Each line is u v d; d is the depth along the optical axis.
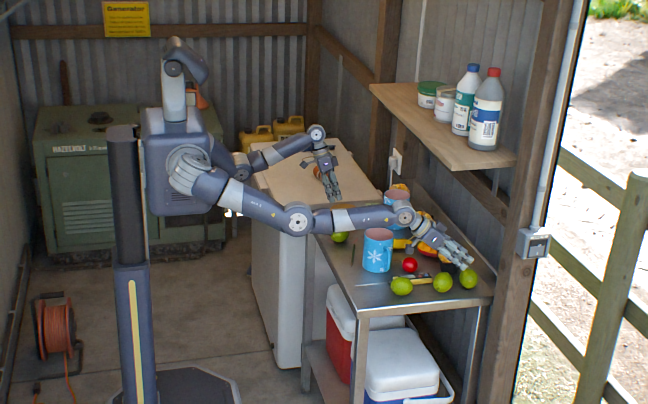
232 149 4.696
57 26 4.098
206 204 2.293
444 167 2.848
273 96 4.612
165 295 3.899
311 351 3.102
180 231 4.174
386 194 2.753
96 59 4.259
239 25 4.324
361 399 2.437
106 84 4.347
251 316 3.755
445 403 2.588
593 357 2.752
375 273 2.454
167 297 3.882
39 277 4.016
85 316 3.710
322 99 4.517
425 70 2.931
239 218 4.708
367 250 2.438
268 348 3.527
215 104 4.552
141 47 4.295
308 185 3.188
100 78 4.313
